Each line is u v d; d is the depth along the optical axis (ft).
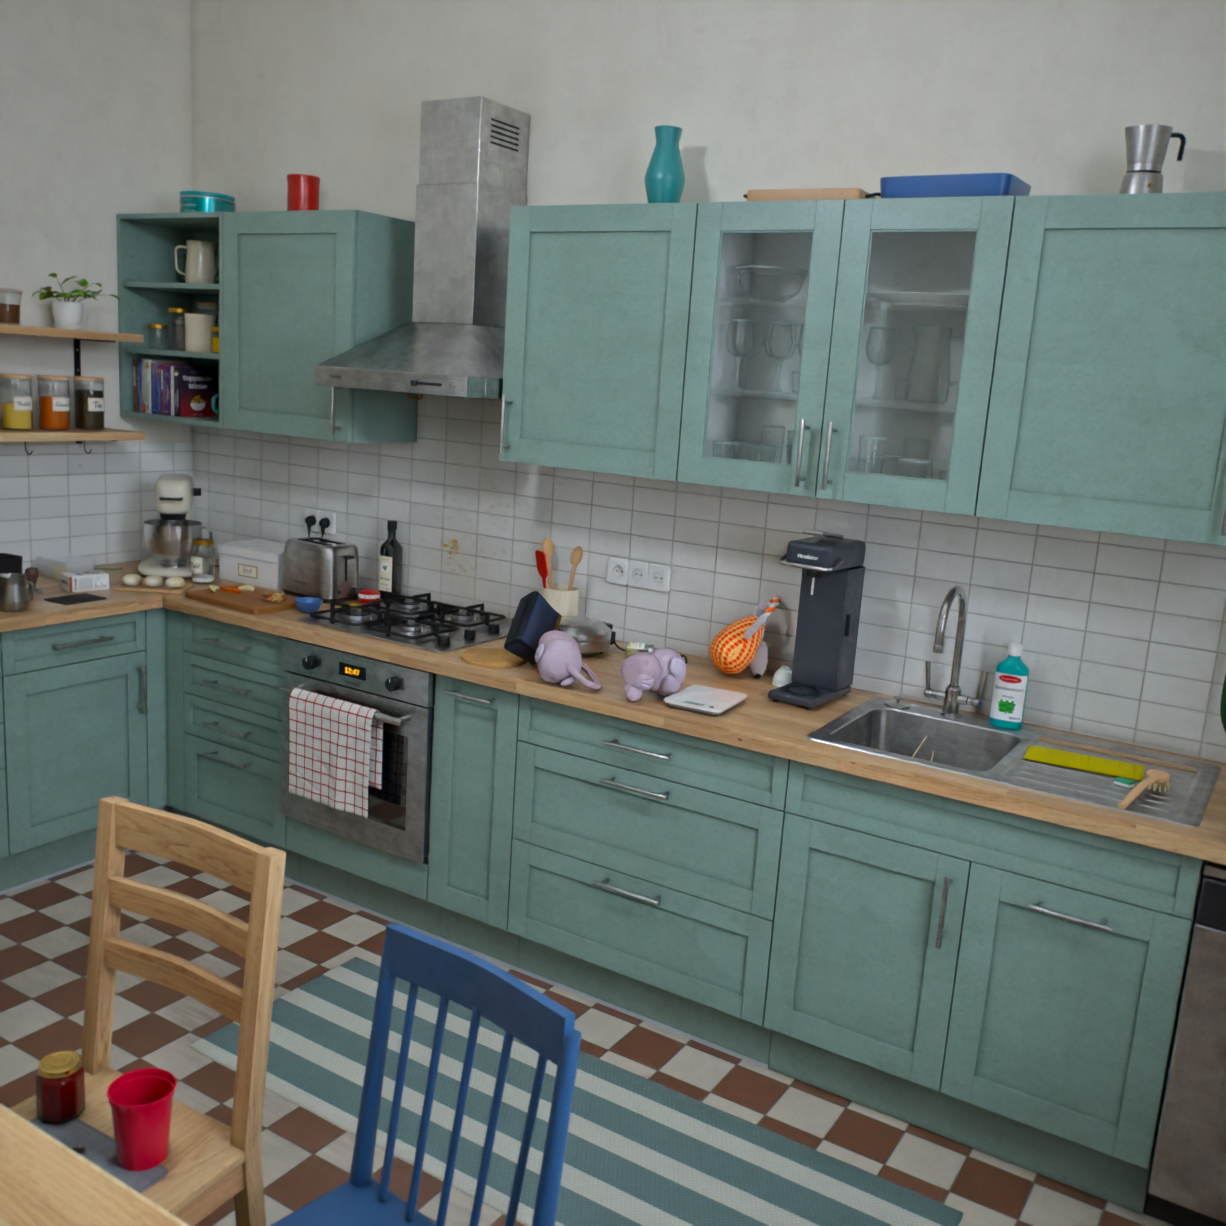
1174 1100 7.980
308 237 12.309
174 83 14.228
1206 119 8.787
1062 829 8.173
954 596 9.471
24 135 12.786
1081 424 8.544
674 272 10.086
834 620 10.224
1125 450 8.411
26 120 12.779
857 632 10.463
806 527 10.894
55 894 12.221
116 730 12.788
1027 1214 8.384
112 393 14.189
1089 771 8.890
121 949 6.692
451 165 11.514
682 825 9.858
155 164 14.186
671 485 11.590
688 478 10.282
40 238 13.123
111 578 13.604
